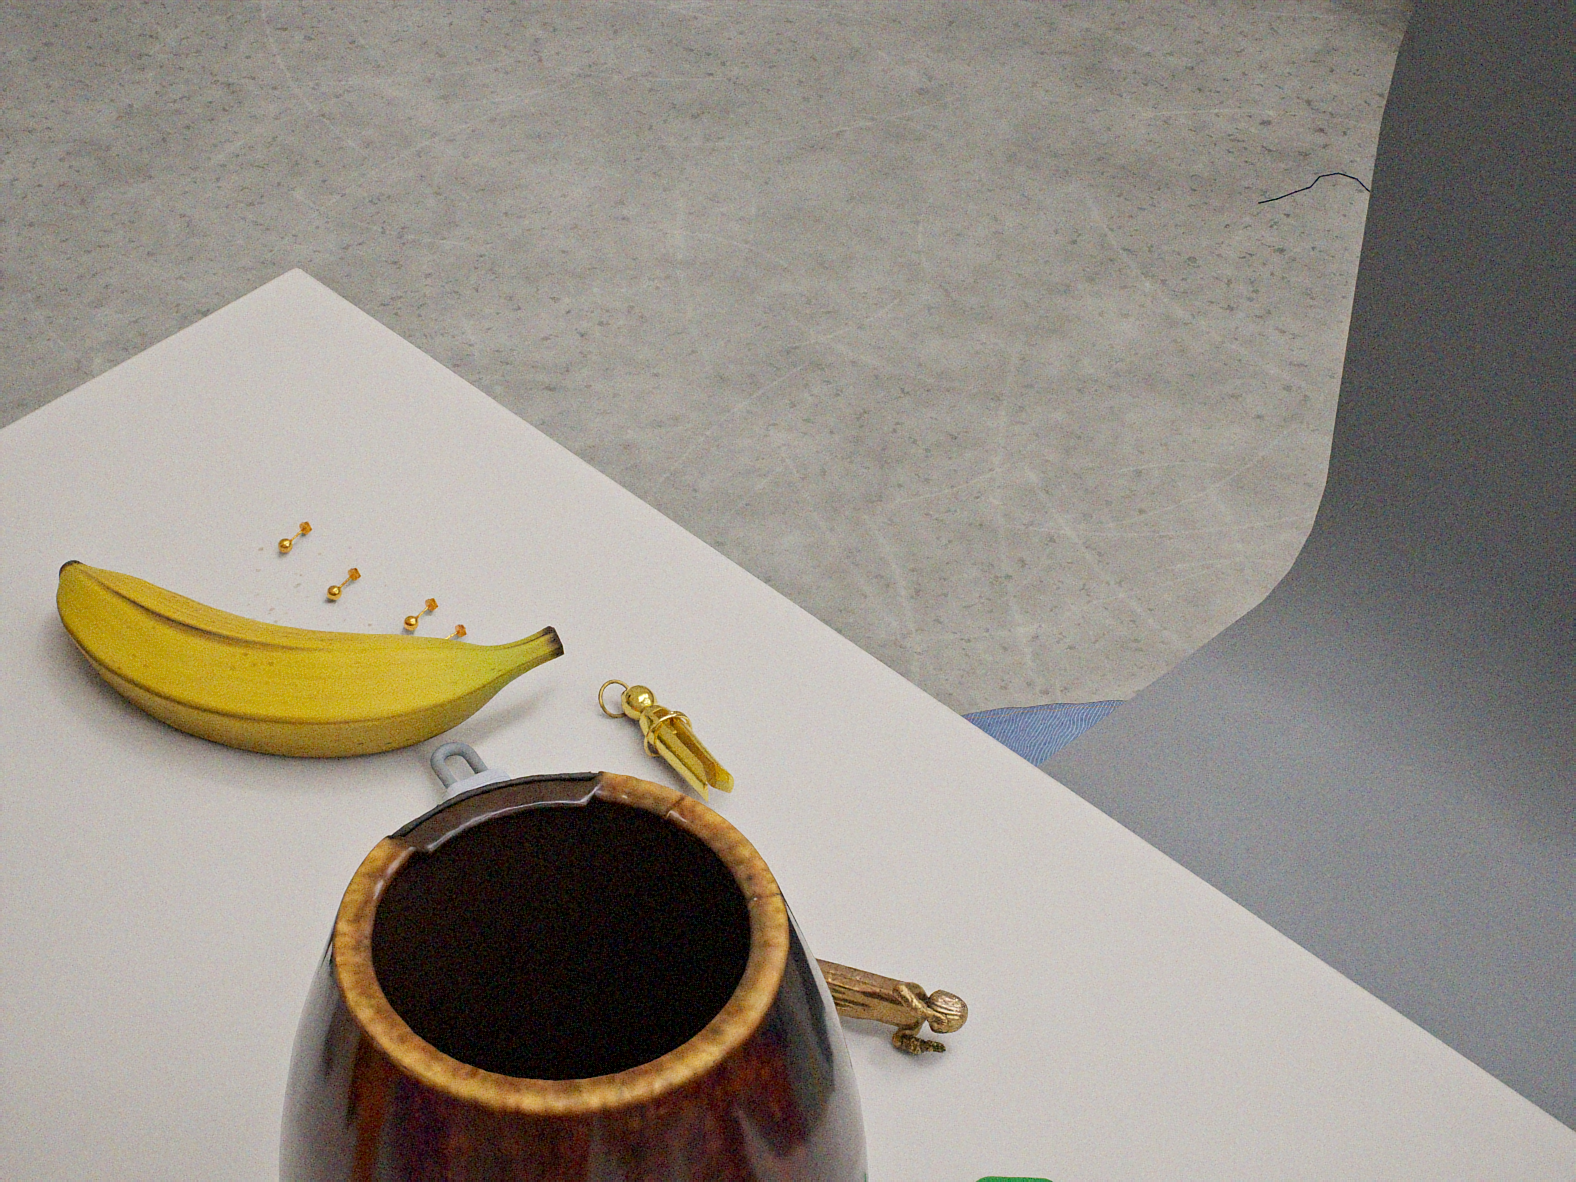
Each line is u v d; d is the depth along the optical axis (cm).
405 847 89.0
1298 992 114.0
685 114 275.3
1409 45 154.6
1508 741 162.3
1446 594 163.9
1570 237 153.5
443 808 90.0
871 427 249.4
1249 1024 113.1
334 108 275.8
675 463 246.7
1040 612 236.3
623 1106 83.8
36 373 253.3
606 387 252.4
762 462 246.8
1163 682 166.6
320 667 119.0
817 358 254.7
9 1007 113.5
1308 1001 113.8
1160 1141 109.8
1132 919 116.2
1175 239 264.5
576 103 276.3
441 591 127.1
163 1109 110.6
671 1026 98.2
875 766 121.0
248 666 119.4
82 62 280.0
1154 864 117.9
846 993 111.8
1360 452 164.2
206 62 280.0
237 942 115.4
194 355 136.2
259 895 116.8
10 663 124.4
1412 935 156.9
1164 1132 110.0
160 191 268.3
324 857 118.0
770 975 86.4
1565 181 152.6
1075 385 252.7
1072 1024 113.1
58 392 251.9
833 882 117.3
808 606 236.6
